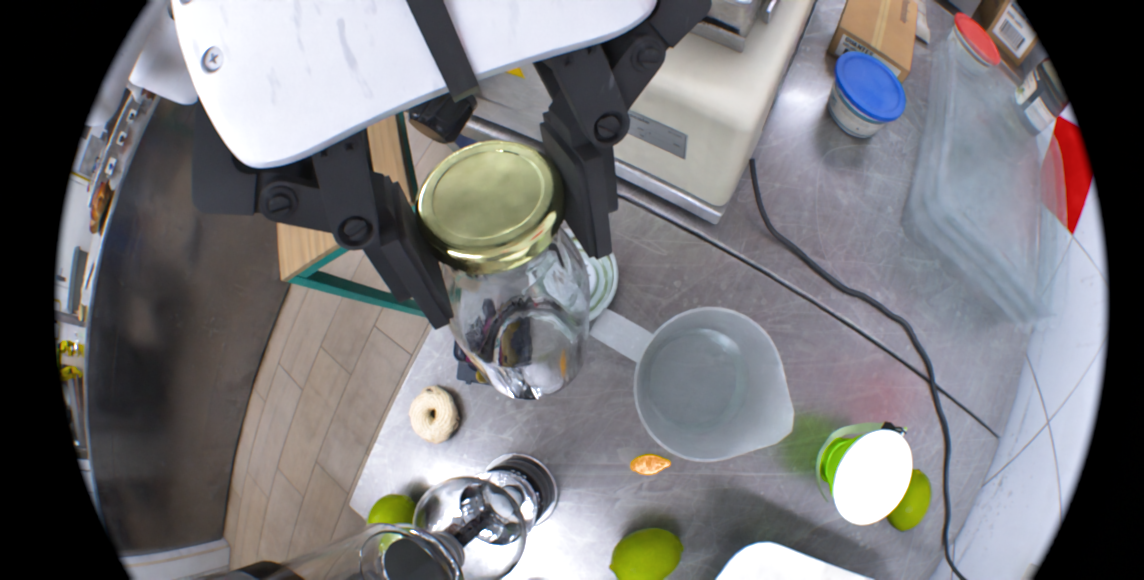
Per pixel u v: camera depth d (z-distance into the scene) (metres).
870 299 0.382
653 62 0.098
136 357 0.809
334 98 0.063
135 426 0.823
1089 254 0.202
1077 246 0.238
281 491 1.419
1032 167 0.344
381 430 0.459
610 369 0.426
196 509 1.223
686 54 0.250
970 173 0.374
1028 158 0.347
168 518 1.013
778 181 0.422
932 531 0.325
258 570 0.103
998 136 0.366
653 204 0.442
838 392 0.381
